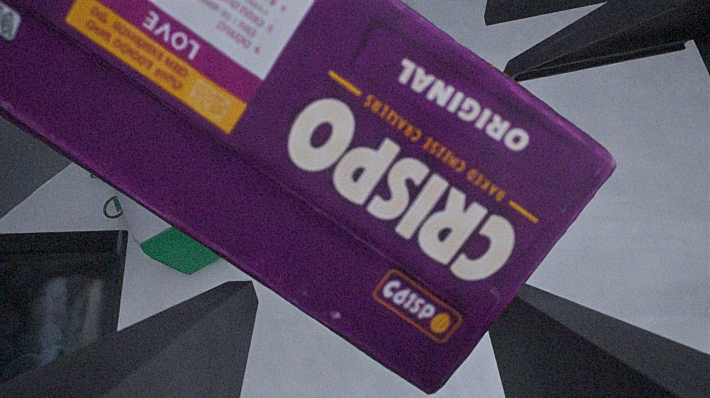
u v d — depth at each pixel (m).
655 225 0.510
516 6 0.165
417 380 0.086
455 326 0.083
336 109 0.076
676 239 0.505
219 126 0.077
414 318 0.083
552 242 0.080
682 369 0.050
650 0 0.126
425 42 0.075
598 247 0.506
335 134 0.077
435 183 0.078
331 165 0.078
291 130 0.077
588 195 0.079
